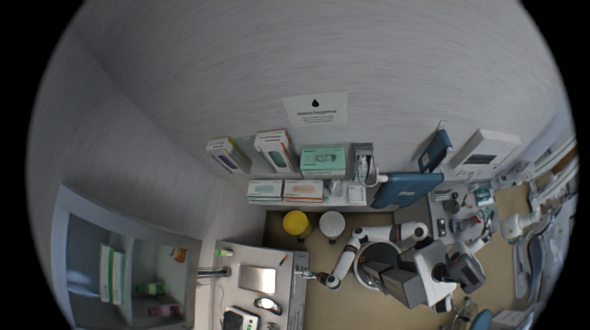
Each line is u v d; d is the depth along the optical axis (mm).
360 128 584
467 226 737
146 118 539
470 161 563
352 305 1367
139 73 329
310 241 1811
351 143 673
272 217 2042
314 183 975
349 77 399
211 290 873
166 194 682
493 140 382
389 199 989
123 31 159
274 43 325
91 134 256
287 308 799
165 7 169
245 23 270
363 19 245
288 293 847
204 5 205
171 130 649
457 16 139
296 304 1077
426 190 819
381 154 720
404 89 395
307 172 713
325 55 348
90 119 238
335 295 1463
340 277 673
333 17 254
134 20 151
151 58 296
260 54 353
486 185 792
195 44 300
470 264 286
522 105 196
